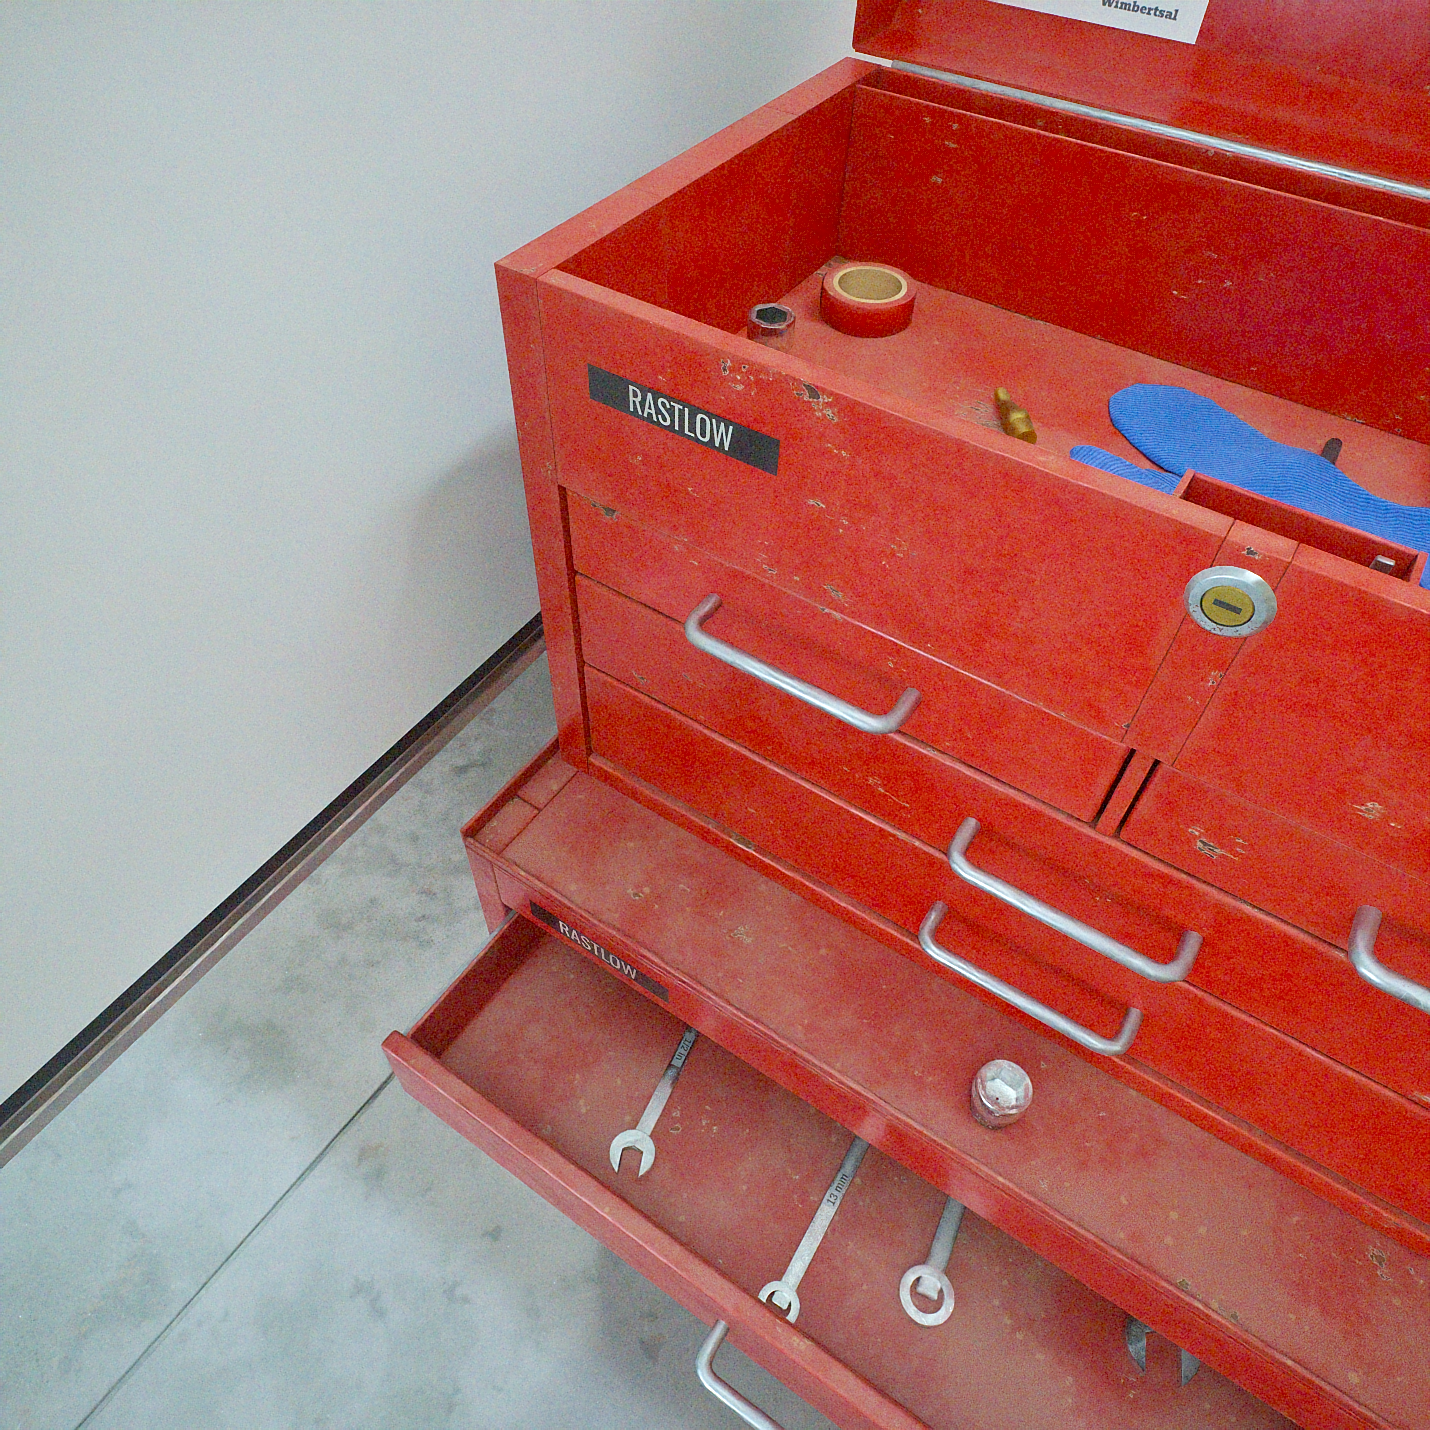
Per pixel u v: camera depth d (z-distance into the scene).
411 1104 1.432
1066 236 0.597
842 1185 0.658
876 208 0.651
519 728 1.866
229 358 0.454
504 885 0.689
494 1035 0.724
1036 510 0.383
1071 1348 0.607
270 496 0.505
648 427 0.471
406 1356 1.240
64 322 0.388
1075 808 0.472
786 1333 0.552
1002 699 0.456
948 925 0.590
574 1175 0.602
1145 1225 0.540
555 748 0.729
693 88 0.650
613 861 0.677
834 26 0.760
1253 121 0.569
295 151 0.438
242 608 0.521
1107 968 0.533
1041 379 0.595
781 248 0.623
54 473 0.409
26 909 0.488
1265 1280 0.525
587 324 0.452
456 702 0.731
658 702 0.620
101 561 0.443
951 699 0.474
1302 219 0.527
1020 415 0.547
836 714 0.477
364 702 0.635
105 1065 0.602
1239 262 0.556
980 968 0.554
